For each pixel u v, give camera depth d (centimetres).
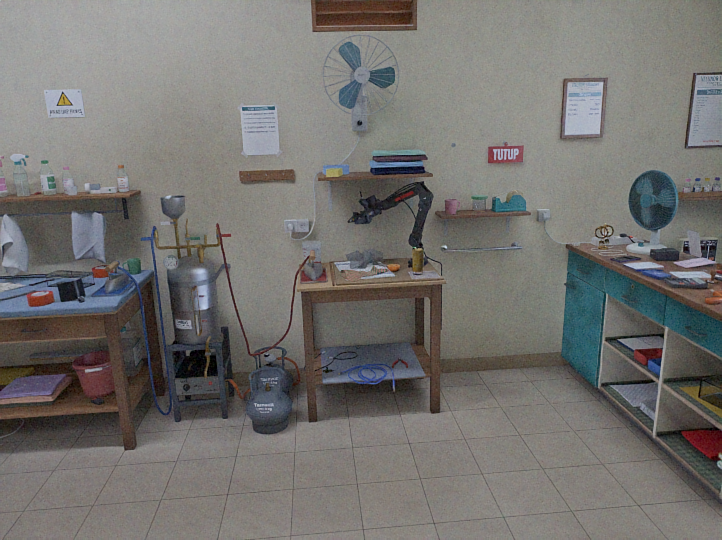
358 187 330.9
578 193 344.3
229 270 336.5
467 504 239.7
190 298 298.9
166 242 328.8
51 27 294.6
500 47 318.0
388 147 326.6
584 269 330.9
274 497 247.9
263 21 303.2
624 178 344.6
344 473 263.6
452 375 362.9
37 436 303.6
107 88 304.6
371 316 352.4
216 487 256.0
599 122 332.7
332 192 330.3
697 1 321.6
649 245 324.6
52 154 310.6
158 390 344.5
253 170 322.8
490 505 238.7
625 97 331.9
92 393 293.4
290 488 253.7
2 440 300.7
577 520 228.3
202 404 312.9
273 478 261.4
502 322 361.7
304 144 321.8
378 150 323.1
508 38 317.2
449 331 359.9
